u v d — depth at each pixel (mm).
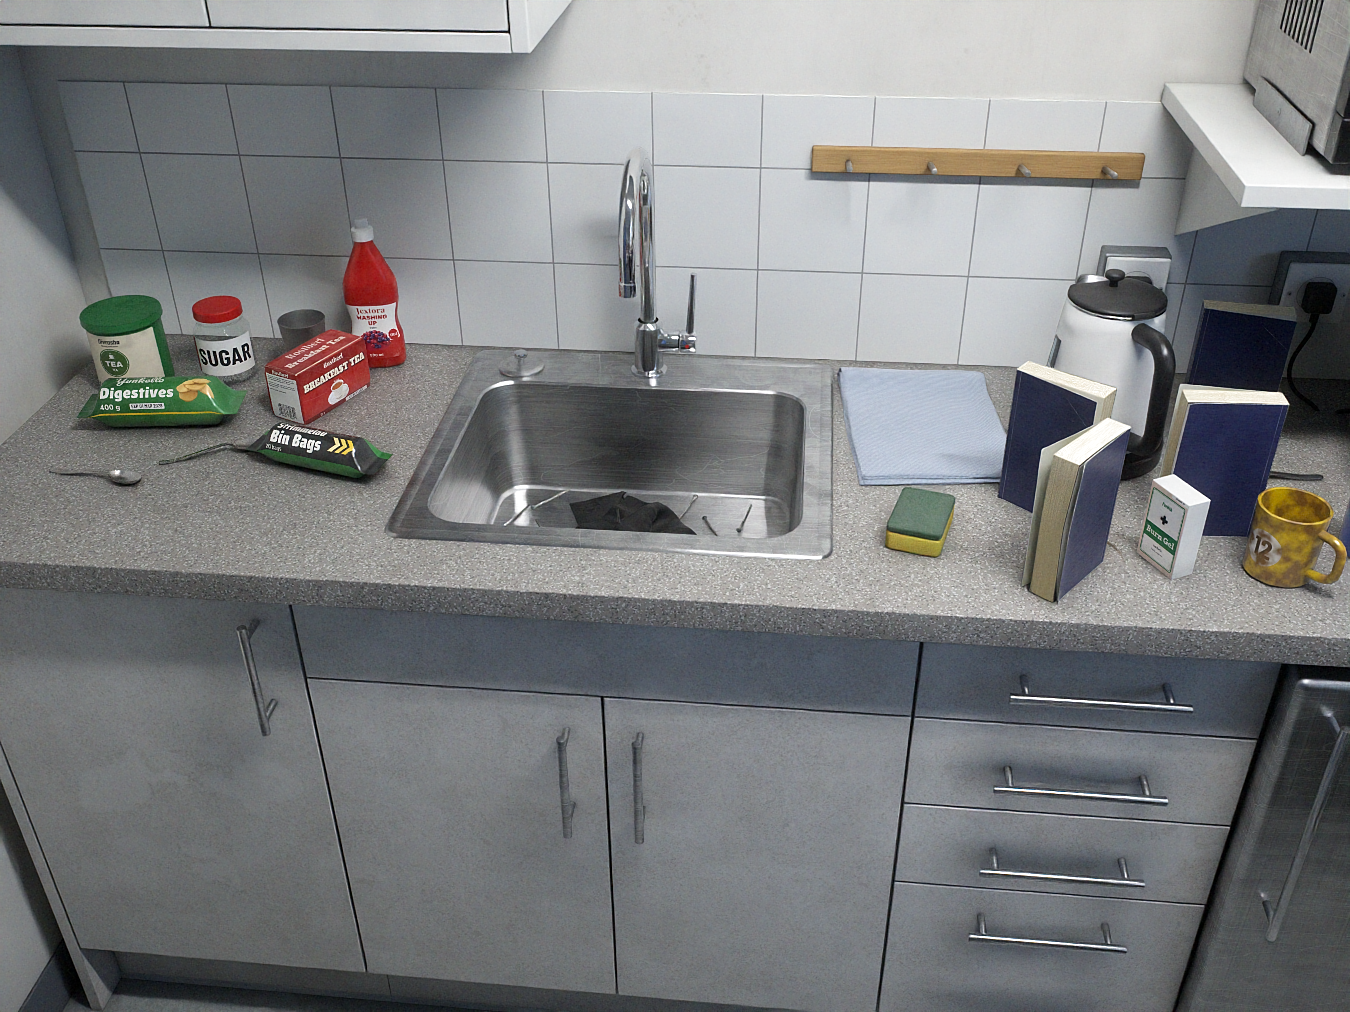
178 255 1965
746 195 1820
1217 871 1668
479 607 1482
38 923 1988
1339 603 1428
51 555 1530
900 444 1718
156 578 1510
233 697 1656
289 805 1754
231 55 1797
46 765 1763
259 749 1702
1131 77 1686
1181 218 1751
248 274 1970
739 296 1903
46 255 1922
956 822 1638
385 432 1771
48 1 1482
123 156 1889
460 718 1633
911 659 1506
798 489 1720
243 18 1469
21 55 1830
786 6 1684
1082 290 1604
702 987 1867
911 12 1672
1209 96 1627
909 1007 1842
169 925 1923
